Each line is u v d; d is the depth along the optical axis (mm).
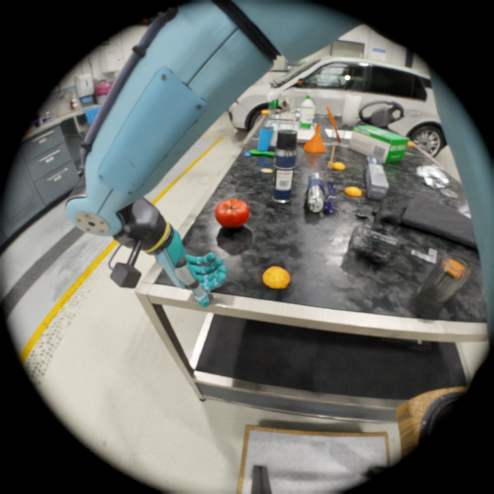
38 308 1334
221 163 3289
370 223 647
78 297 1423
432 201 757
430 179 875
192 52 124
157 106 150
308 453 706
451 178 962
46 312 1316
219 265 436
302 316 412
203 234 603
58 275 1571
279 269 484
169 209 2285
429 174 877
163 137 171
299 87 3244
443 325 388
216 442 862
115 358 1126
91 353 1136
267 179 876
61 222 2131
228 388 778
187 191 2593
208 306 436
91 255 1748
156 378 1060
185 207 2314
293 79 3235
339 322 402
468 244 558
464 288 454
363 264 517
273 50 132
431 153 3450
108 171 195
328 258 532
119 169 194
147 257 1734
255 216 672
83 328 1250
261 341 893
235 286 466
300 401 771
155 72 136
